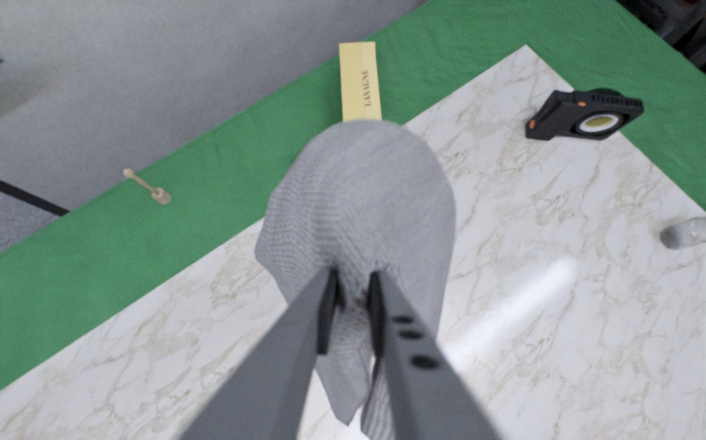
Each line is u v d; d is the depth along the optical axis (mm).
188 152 655
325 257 103
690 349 560
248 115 679
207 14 686
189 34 696
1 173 693
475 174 645
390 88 700
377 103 565
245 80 876
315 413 528
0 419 521
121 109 737
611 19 757
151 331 560
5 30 523
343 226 94
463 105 688
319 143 122
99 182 856
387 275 96
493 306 576
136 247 601
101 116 723
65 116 679
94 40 605
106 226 612
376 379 138
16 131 647
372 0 917
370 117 557
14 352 551
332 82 703
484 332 564
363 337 97
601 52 732
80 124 710
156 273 589
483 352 555
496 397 537
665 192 638
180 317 566
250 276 587
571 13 761
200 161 650
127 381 538
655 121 684
